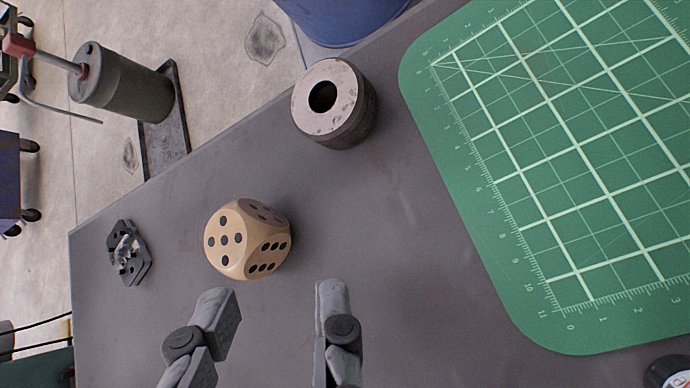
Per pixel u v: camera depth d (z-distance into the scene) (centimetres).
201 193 25.8
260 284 22.0
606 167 13.7
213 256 18.7
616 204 13.4
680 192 12.6
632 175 13.3
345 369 9.5
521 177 15.2
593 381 13.4
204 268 24.7
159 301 26.8
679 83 12.9
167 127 171.7
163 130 173.1
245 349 22.0
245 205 19.3
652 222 12.9
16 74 246.5
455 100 17.0
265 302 21.7
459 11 17.4
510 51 16.0
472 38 16.9
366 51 20.1
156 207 28.3
